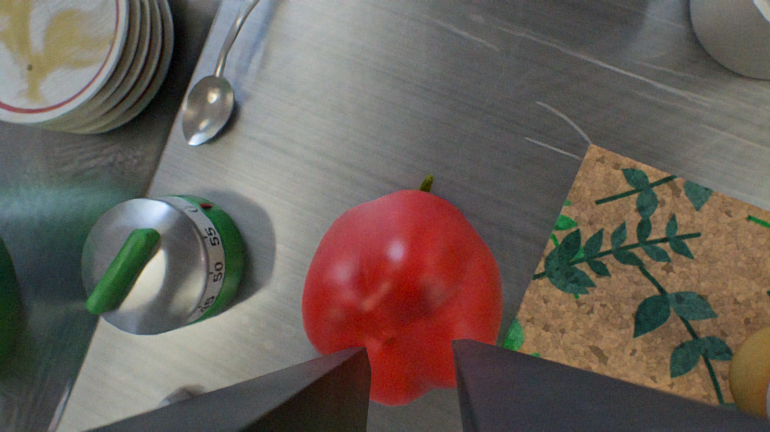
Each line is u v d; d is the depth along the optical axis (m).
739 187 0.194
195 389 0.230
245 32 0.227
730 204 0.190
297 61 0.223
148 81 0.329
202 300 0.194
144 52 0.315
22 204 0.376
